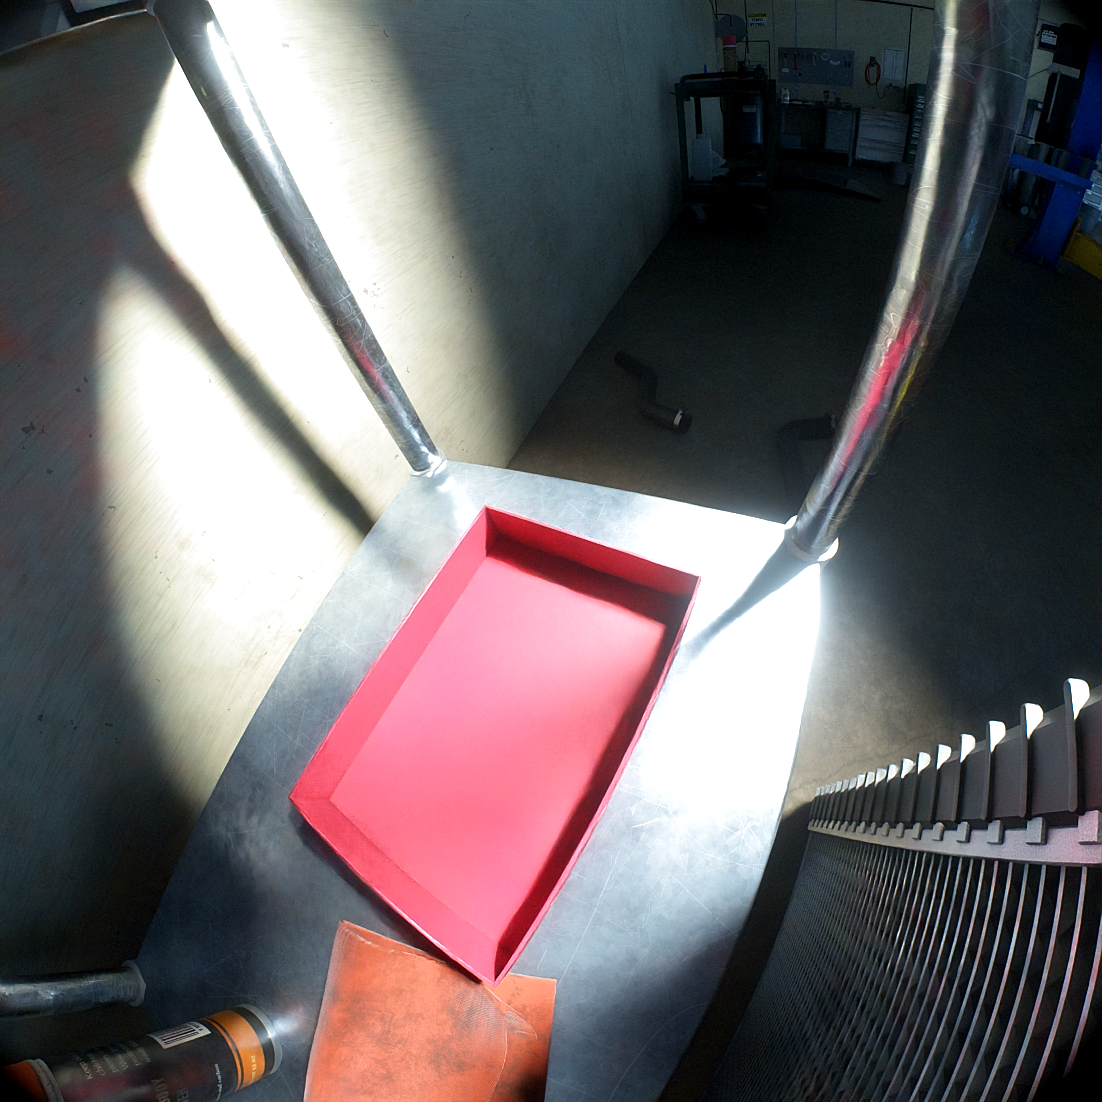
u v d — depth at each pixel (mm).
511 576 357
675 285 1322
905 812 142
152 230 205
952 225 87
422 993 165
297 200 223
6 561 165
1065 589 387
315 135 291
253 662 421
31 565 186
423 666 323
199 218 236
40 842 165
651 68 1094
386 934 199
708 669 271
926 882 106
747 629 280
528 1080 121
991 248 1303
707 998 141
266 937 198
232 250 279
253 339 336
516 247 703
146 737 292
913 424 695
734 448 774
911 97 2298
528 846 224
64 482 205
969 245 88
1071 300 867
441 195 491
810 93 3124
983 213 75
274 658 450
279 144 264
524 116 576
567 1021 148
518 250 712
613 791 215
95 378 209
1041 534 458
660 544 343
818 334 966
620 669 285
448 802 252
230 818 267
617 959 170
